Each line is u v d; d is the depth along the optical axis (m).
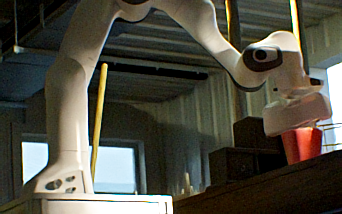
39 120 7.319
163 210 2.358
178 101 7.726
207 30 2.606
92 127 7.552
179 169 7.648
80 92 2.428
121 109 7.735
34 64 5.603
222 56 2.651
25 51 5.264
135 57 6.722
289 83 2.529
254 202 2.378
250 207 2.392
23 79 5.893
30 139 7.323
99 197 2.271
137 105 7.826
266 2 5.808
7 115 7.183
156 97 7.826
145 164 7.703
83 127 2.458
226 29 6.257
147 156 7.732
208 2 2.573
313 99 2.504
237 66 2.602
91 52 2.516
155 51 6.590
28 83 5.986
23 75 5.809
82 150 2.440
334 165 2.123
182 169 7.607
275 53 2.538
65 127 2.432
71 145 2.426
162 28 6.105
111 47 6.412
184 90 7.655
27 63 5.577
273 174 2.315
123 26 5.054
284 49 2.559
